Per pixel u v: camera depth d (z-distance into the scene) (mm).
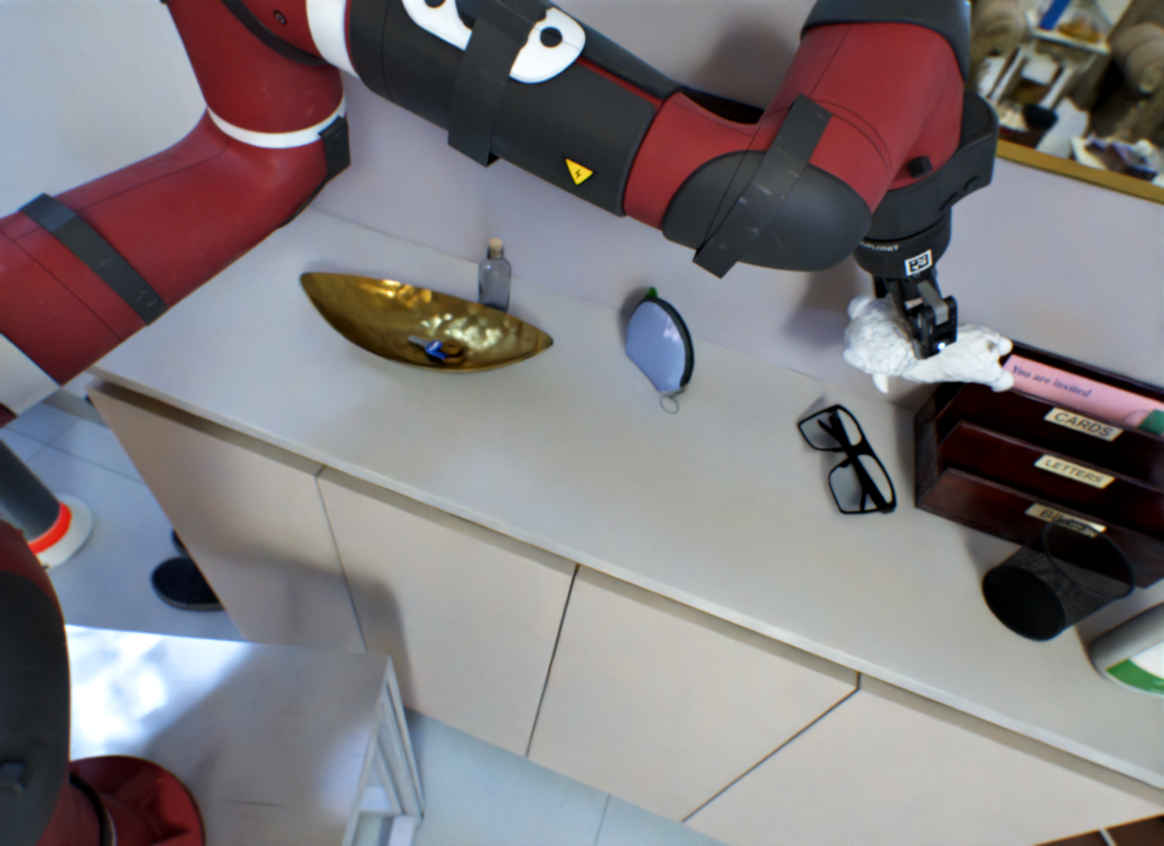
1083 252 625
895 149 350
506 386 743
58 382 449
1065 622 635
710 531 653
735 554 639
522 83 346
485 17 335
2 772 297
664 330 730
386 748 795
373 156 817
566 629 751
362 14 356
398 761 840
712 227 355
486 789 1274
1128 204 585
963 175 450
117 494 1569
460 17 342
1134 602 672
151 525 1530
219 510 847
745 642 642
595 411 737
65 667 344
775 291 763
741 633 648
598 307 862
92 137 983
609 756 1023
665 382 750
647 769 1005
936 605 635
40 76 932
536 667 864
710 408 768
